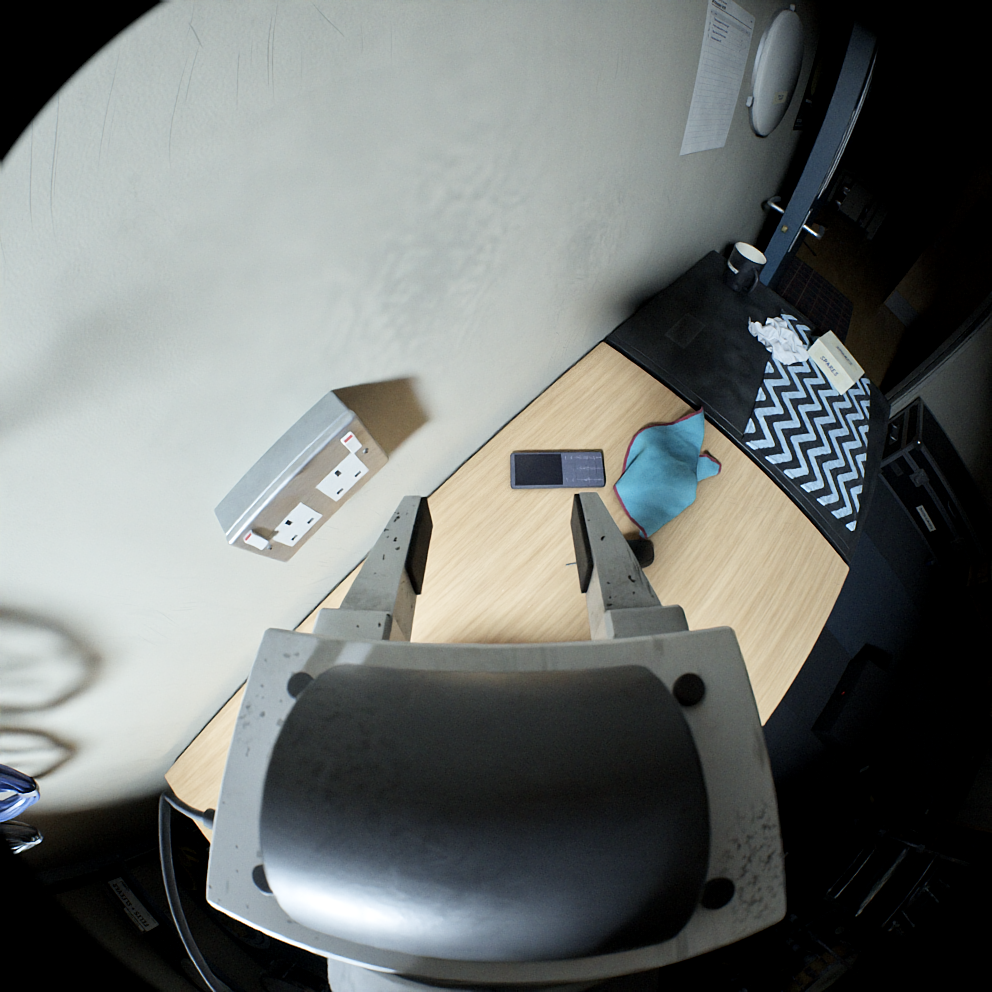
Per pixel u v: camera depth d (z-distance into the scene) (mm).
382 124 132
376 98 114
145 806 395
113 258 80
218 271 137
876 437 504
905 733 866
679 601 450
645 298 651
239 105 71
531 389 573
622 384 559
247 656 440
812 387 541
